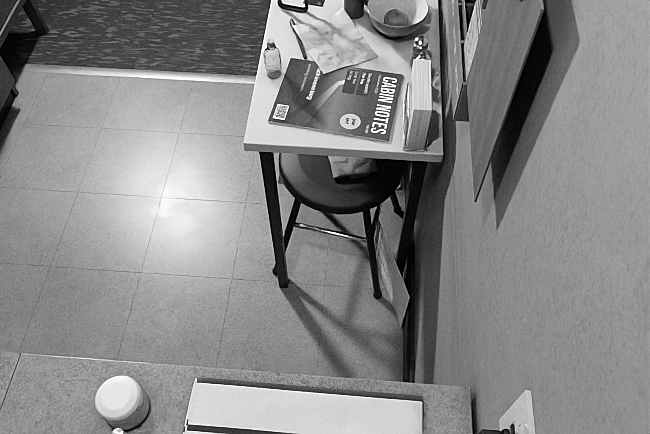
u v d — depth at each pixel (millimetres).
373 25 1497
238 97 2447
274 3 1601
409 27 1452
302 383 897
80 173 2240
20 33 2658
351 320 1921
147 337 1892
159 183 2214
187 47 2607
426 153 1325
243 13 2727
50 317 1929
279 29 1545
